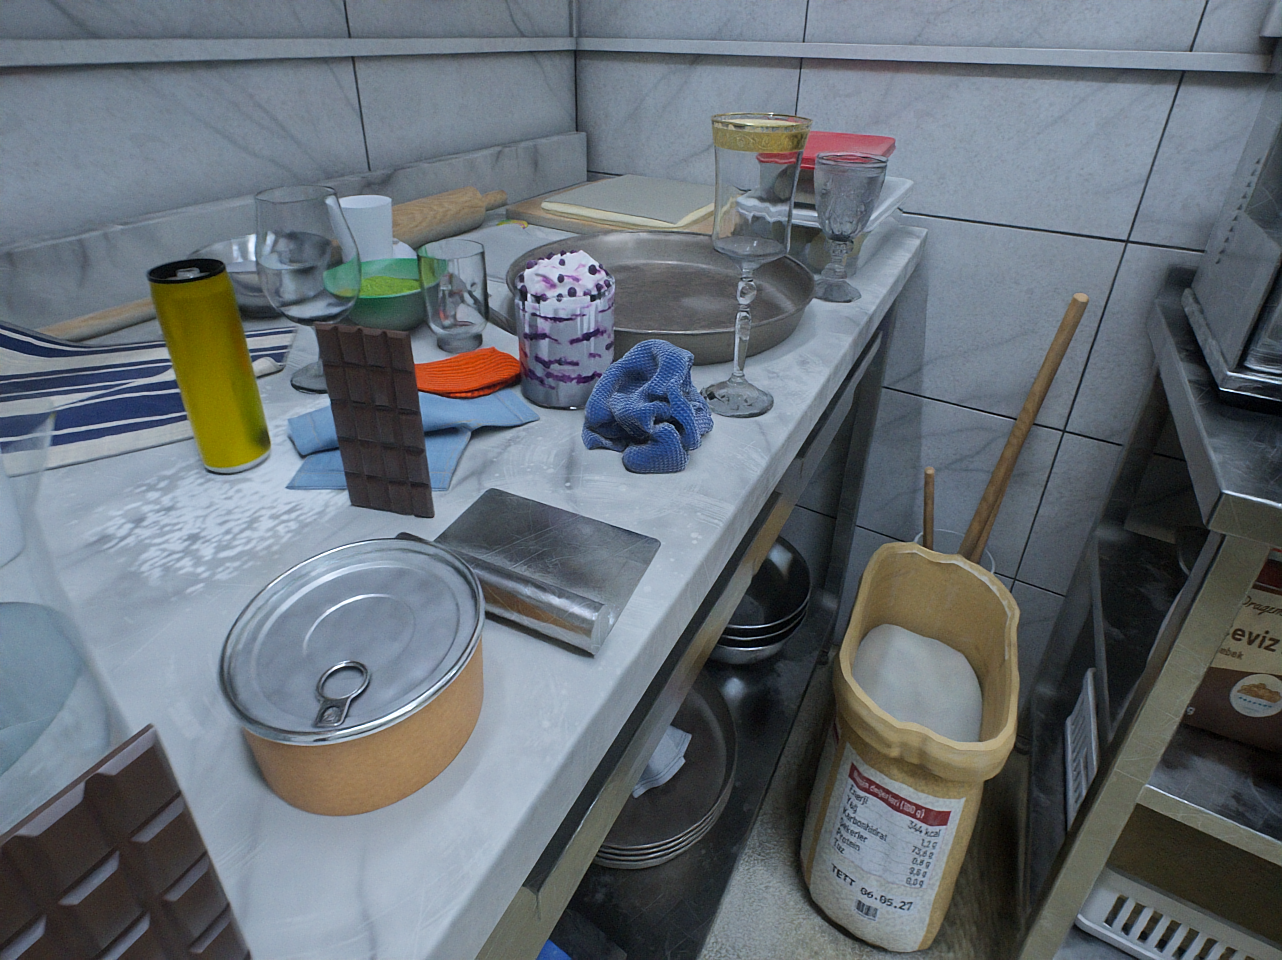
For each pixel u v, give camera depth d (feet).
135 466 1.761
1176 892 3.258
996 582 3.790
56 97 2.368
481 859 0.942
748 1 4.134
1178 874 3.321
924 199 4.036
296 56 3.041
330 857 0.942
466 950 0.928
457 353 2.396
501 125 4.357
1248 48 3.114
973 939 3.805
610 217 3.696
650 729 1.413
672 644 1.435
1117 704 2.945
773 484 1.929
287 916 0.879
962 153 3.849
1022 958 3.269
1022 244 3.862
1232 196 2.987
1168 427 3.823
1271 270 2.350
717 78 4.401
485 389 2.106
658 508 1.638
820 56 4.005
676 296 2.929
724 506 1.649
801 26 4.034
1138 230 3.568
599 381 1.917
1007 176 3.778
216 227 2.813
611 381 1.910
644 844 3.337
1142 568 3.701
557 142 4.692
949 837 3.210
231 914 0.730
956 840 3.259
